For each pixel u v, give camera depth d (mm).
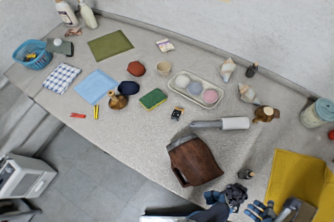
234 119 681
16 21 815
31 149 1483
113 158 1571
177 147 581
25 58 937
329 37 475
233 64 781
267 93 775
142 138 720
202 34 826
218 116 742
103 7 1003
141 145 709
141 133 729
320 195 569
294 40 576
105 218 1350
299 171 621
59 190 1459
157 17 873
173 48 886
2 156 1088
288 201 236
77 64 900
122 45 929
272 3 503
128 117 761
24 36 915
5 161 1071
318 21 456
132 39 950
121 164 1546
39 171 1263
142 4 834
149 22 940
